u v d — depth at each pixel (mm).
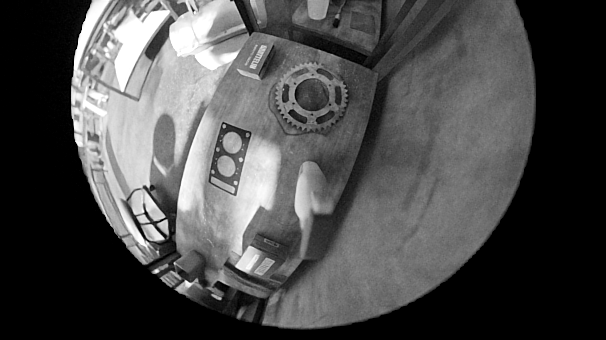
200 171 334
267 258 199
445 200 86
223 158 353
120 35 432
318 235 93
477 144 75
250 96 412
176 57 779
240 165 348
